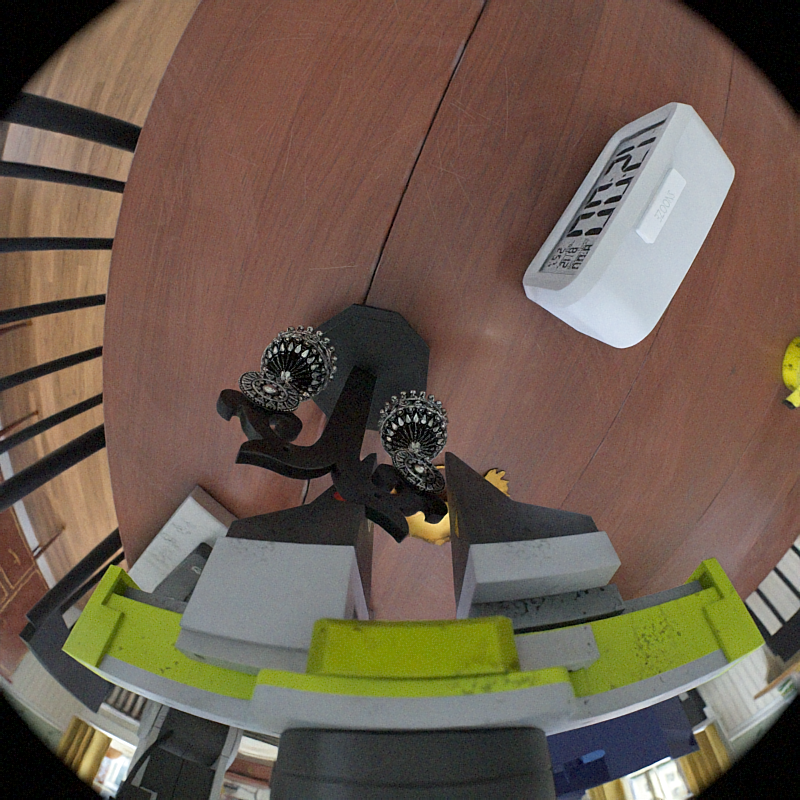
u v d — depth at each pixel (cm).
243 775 107.7
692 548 28.9
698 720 37.0
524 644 5.6
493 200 17.4
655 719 16.7
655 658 5.3
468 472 11.9
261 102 14.8
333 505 9.9
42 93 53.0
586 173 16.3
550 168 16.4
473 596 7.2
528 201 17.3
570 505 25.5
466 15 12.4
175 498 25.7
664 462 24.1
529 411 22.4
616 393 21.8
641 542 27.8
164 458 24.2
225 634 5.7
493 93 14.7
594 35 12.1
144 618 6.5
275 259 18.7
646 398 21.9
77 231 79.0
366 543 10.1
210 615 6.0
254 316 20.0
